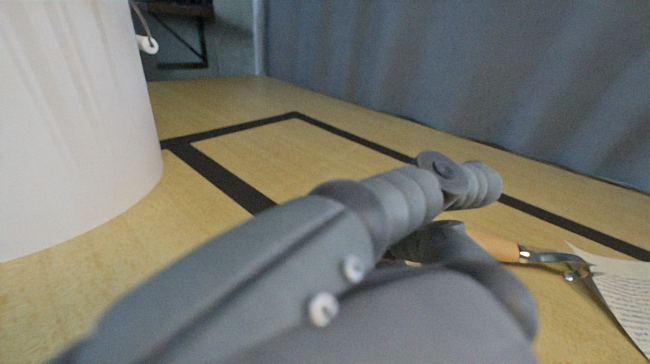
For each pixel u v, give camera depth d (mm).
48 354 153
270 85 821
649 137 427
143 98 270
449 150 510
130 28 244
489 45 501
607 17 402
